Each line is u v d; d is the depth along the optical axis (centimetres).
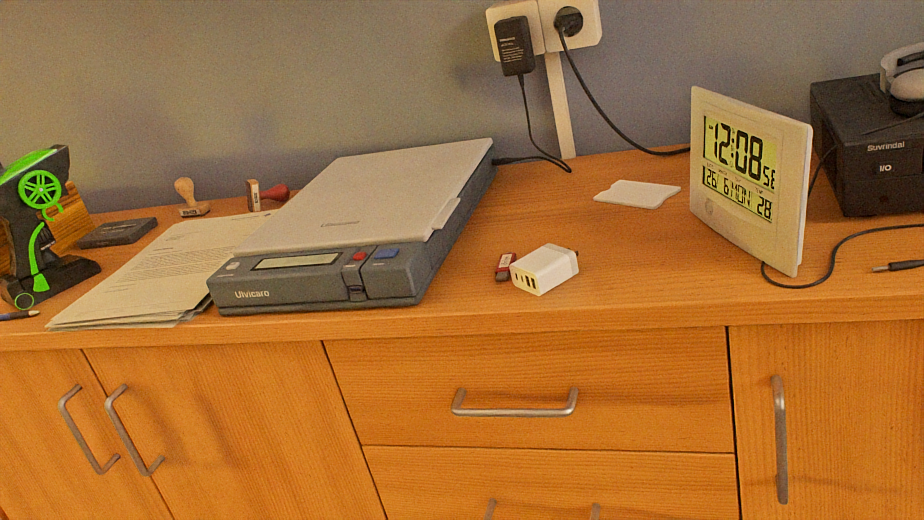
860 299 62.4
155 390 97.7
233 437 98.0
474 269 83.0
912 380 66.9
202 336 87.1
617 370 75.4
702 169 78.2
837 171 74.1
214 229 111.5
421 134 114.0
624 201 89.1
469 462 87.9
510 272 79.4
